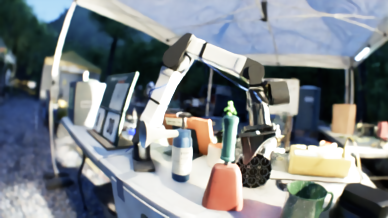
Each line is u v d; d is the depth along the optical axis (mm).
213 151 549
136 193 321
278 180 450
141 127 386
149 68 38069
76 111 748
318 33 2323
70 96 823
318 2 1742
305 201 220
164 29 2297
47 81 3959
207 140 638
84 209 752
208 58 471
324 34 2289
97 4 1194
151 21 2039
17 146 880
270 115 6544
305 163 494
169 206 287
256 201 342
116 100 642
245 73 442
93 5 1210
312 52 2730
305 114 6999
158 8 1871
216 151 546
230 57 459
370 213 161
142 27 1919
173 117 669
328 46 2453
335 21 1852
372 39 1477
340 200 242
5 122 1129
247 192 388
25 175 602
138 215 312
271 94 437
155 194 324
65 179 913
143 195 310
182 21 2295
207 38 2978
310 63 2793
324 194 242
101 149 515
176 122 672
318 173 469
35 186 603
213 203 300
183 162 416
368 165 1940
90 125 841
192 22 2395
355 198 210
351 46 2115
